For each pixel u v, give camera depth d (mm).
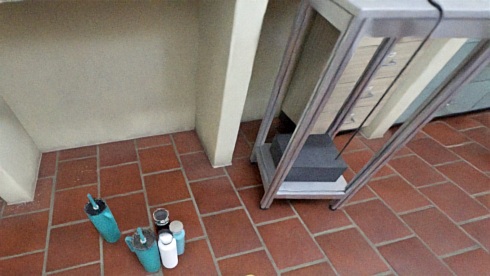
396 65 1147
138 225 1114
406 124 761
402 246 1047
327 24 1123
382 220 1133
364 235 1084
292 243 1056
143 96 1312
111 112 1342
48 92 1170
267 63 1338
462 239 1070
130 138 1521
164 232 761
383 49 856
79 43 1037
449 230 1099
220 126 1125
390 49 855
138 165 1369
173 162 1384
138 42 1092
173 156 1417
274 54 1305
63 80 1143
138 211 1164
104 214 863
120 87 1240
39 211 1166
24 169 1196
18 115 1225
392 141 818
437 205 1189
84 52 1070
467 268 985
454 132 1567
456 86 630
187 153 1436
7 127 1123
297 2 1122
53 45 1020
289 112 1533
